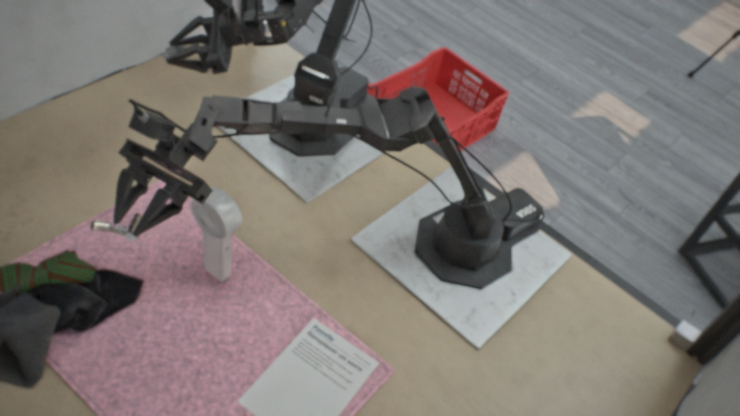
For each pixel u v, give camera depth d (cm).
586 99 332.5
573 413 120.6
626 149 310.8
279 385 115.5
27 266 122.6
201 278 127.7
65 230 131.1
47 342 111.9
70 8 144.6
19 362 111.6
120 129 151.6
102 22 153.4
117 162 144.8
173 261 129.4
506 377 123.5
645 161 307.0
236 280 128.6
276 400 113.6
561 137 309.8
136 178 98.6
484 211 126.7
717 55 378.8
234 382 114.7
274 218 140.7
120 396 110.3
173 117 156.6
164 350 116.8
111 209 135.6
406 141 108.4
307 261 134.5
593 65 353.7
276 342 121.0
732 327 122.5
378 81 317.9
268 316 124.3
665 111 335.4
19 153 142.5
